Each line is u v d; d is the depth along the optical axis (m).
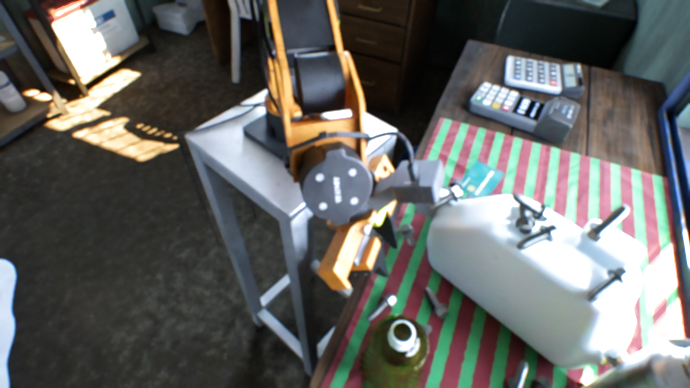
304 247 0.769
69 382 1.346
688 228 0.631
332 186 0.336
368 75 2.190
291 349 1.316
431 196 0.373
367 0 1.896
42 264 1.641
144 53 2.743
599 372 0.484
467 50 0.991
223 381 1.359
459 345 0.503
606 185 0.693
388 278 0.562
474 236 0.461
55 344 1.428
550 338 0.458
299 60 0.354
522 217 0.424
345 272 0.403
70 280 1.596
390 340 0.406
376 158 0.509
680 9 0.972
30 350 1.412
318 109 0.368
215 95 2.441
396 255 0.587
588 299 0.382
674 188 0.674
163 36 2.904
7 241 1.711
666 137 0.762
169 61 2.683
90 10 2.297
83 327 1.471
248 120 0.825
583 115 0.826
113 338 1.447
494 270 0.467
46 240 1.718
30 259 1.655
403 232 0.567
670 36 0.976
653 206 0.664
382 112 2.367
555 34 1.366
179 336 1.457
